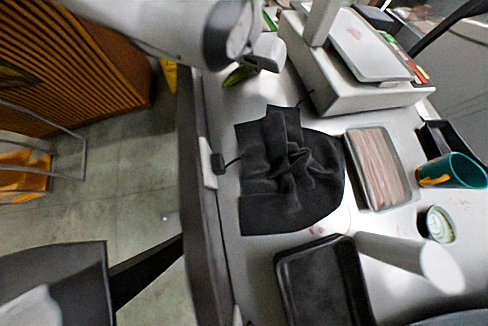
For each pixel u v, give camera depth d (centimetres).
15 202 96.1
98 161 118.5
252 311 20.9
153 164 117.7
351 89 25.8
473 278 21.0
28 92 76.9
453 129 30.3
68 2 7.9
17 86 70.5
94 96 104.9
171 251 63.5
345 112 32.2
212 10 11.6
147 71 135.4
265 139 30.4
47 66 67.2
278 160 27.7
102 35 72.7
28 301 17.2
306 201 27.3
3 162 90.9
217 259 18.3
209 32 12.7
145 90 128.0
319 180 28.4
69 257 20.4
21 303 17.2
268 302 21.5
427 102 38.0
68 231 95.1
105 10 10.1
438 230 23.4
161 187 111.1
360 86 26.2
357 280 18.5
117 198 107.3
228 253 24.5
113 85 100.1
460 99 68.9
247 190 27.3
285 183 26.5
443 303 19.7
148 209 104.9
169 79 131.1
